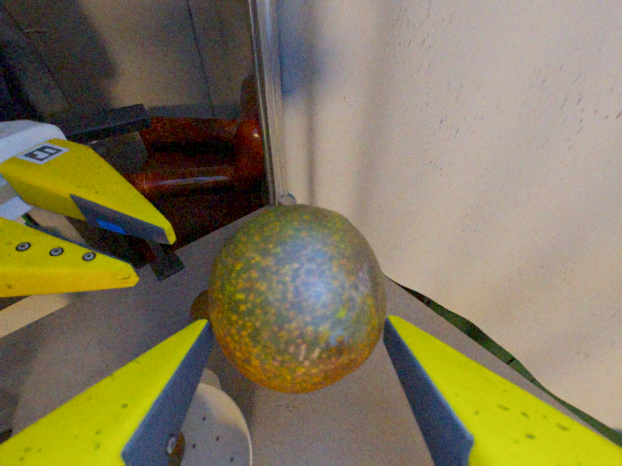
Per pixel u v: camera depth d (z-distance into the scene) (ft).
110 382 0.233
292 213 0.293
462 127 1.141
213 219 4.197
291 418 1.318
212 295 0.299
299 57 1.679
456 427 0.196
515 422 0.190
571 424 0.189
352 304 0.255
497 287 1.432
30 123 0.535
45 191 0.470
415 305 1.766
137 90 5.519
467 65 1.022
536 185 1.074
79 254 0.379
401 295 1.821
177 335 0.309
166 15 5.252
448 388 0.225
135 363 0.259
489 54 0.966
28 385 1.429
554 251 1.140
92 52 4.770
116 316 1.716
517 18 0.877
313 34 1.463
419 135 1.282
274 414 1.331
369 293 0.277
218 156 4.930
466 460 0.187
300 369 0.253
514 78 0.962
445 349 0.278
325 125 1.705
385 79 1.300
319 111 1.680
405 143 1.354
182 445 1.122
